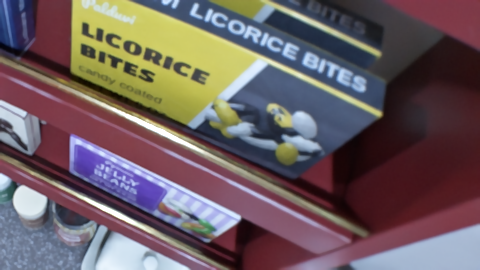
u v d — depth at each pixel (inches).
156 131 8.64
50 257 27.56
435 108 7.43
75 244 26.50
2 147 17.14
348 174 10.00
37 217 25.35
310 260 10.21
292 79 7.05
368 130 9.98
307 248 9.70
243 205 9.43
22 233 28.05
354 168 9.91
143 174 13.50
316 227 8.63
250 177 8.38
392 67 9.46
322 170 9.99
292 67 6.94
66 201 16.08
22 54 10.72
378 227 7.77
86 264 26.95
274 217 9.19
